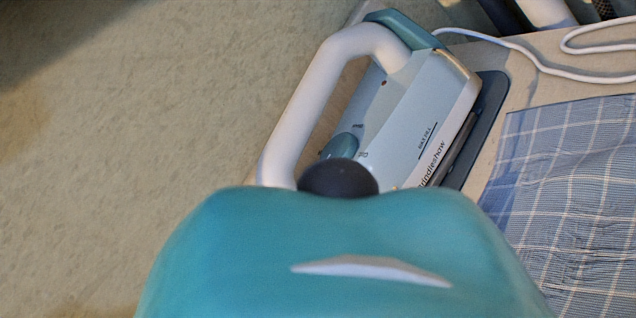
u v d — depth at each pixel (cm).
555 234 41.6
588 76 47.9
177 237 9.4
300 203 9.5
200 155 57.3
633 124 42.0
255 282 7.4
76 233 50.8
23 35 47.8
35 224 48.7
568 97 49.0
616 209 39.0
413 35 53.9
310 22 63.9
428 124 52.6
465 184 52.1
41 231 49.0
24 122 48.1
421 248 8.5
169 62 55.4
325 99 51.1
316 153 62.3
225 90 58.6
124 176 53.2
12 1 47.1
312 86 50.6
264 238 8.4
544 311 8.6
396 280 7.5
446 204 9.4
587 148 44.1
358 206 9.6
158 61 54.8
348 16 66.7
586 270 37.9
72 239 50.6
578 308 36.6
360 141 52.9
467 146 54.3
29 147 48.4
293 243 8.2
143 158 54.2
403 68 55.3
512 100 54.2
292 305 6.9
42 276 49.0
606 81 46.2
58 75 49.7
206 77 57.5
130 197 53.5
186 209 56.6
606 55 48.5
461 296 7.4
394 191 10.1
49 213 49.4
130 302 53.5
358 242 8.4
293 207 9.3
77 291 50.8
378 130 51.9
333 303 6.9
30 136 48.4
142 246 54.2
